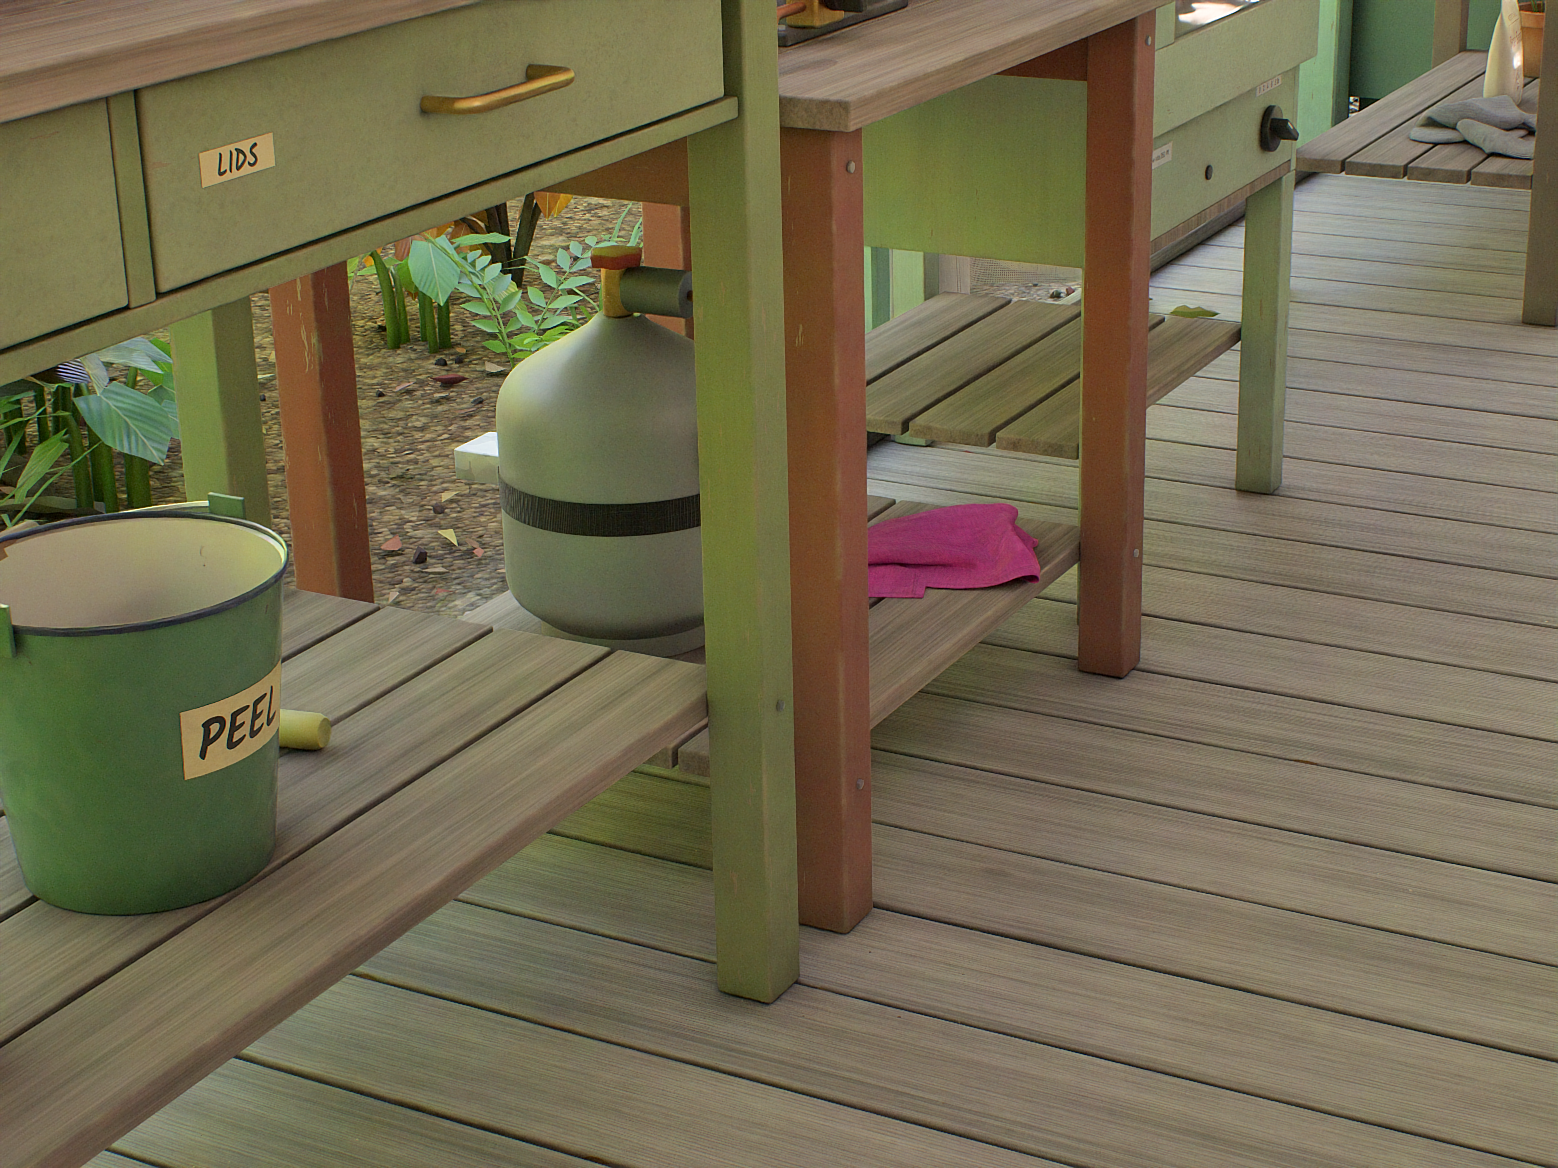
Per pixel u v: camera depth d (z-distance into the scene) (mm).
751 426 1984
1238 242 4488
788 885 2145
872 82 2049
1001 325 3282
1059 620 2916
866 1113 2000
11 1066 1583
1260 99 3034
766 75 1920
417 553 3686
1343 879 2334
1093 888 2329
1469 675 2748
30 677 1683
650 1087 2041
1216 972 2186
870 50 2182
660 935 2267
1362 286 4201
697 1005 2156
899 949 2235
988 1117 1992
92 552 1858
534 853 2417
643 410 2359
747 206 1927
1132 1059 2064
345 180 1520
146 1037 1611
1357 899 2299
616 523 2381
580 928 2287
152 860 1741
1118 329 2634
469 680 2116
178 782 1724
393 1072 2070
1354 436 3495
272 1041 2118
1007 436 2874
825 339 2082
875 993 2167
